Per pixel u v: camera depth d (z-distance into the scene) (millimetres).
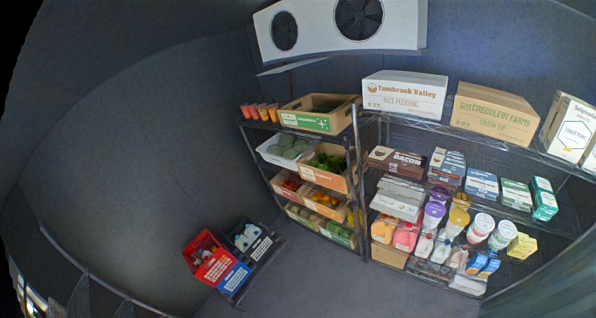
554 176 778
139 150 733
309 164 1267
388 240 1299
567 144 370
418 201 1066
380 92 622
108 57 229
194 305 1254
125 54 334
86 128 329
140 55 482
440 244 1097
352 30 685
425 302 1418
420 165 814
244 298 1472
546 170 794
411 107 608
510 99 483
